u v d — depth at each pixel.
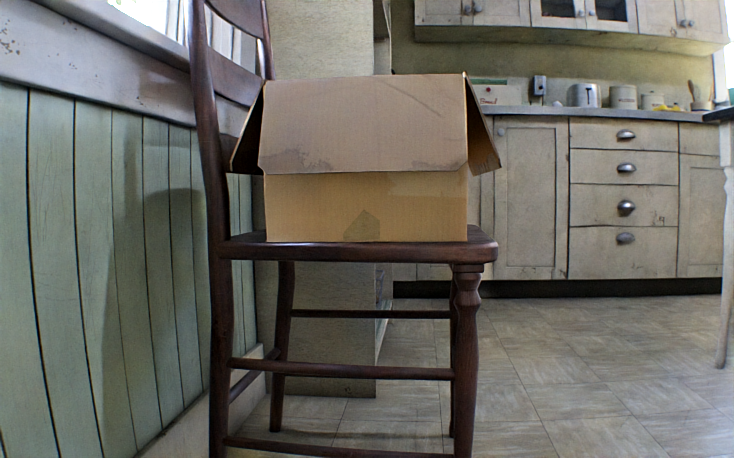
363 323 1.236
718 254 2.246
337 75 1.187
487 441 1.004
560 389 1.264
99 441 0.583
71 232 0.552
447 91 0.626
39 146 0.488
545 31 2.559
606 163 2.257
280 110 0.641
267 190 0.666
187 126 0.870
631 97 2.591
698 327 1.748
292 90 0.646
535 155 2.294
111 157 0.639
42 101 0.486
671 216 2.248
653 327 1.797
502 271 2.349
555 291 2.412
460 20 2.529
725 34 2.383
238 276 1.143
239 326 1.144
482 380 1.360
